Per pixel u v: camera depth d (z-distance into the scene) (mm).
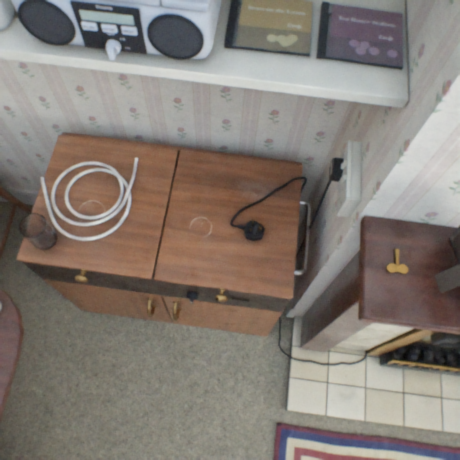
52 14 649
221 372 1752
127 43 686
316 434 1665
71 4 630
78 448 1632
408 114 708
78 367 1743
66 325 1805
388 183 793
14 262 1901
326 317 1344
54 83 1211
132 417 1679
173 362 1761
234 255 1182
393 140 766
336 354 1742
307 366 1722
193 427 1672
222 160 1294
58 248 1175
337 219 1134
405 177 768
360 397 1683
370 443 1655
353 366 1727
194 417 1686
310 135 1276
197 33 651
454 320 832
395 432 1684
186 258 1175
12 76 1206
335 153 1279
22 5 641
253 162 1294
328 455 1639
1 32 736
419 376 1718
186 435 1661
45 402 1690
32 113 1355
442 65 597
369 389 1695
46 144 1514
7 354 1047
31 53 721
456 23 569
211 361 1767
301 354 1739
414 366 1660
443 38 605
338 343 1541
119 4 629
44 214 1212
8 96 1291
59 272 1236
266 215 1230
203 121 1282
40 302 1838
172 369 1751
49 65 1146
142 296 1367
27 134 1471
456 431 1645
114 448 1636
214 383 1735
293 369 1716
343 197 954
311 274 1410
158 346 1783
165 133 1362
